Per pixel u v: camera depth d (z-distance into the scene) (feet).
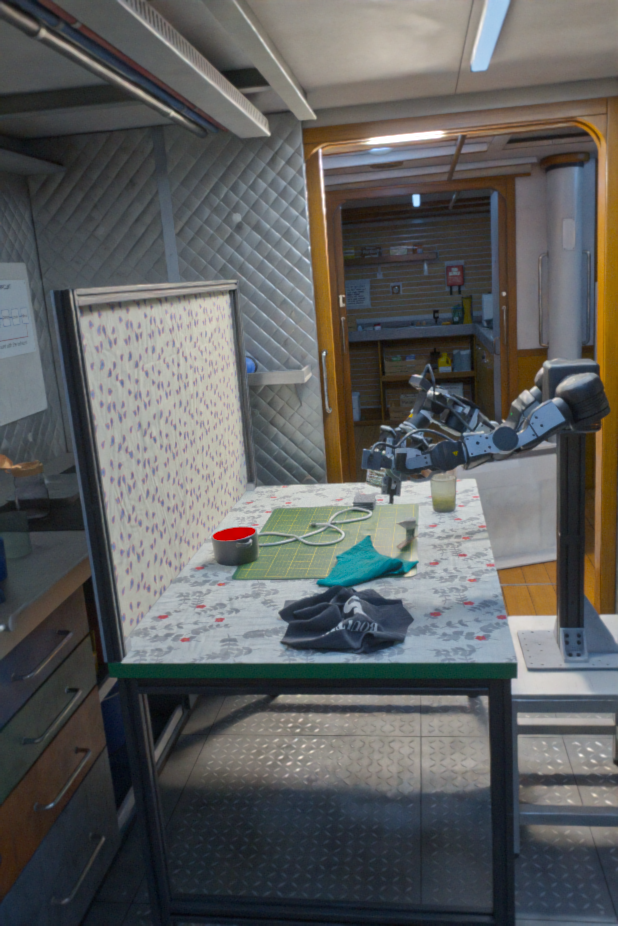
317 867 6.772
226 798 7.771
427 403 6.711
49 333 10.124
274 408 9.965
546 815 6.547
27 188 9.704
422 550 6.666
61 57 6.404
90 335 5.010
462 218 26.215
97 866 6.265
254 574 6.386
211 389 7.727
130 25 4.626
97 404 5.075
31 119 8.538
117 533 5.314
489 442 5.687
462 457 5.650
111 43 4.933
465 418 6.812
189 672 5.009
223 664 4.962
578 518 6.579
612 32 6.891
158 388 6.224
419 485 8.676
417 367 25.653
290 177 9.270
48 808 5.327
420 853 6.849
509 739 4.849
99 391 5.114
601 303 9.328
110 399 5.284
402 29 6.349
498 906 5.148
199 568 6.641
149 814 5.354
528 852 6.760
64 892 5.705
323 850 6.967
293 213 9.363
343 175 15.161
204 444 7.418
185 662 4.998
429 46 6.894
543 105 8.778
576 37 6.962
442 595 5.721
